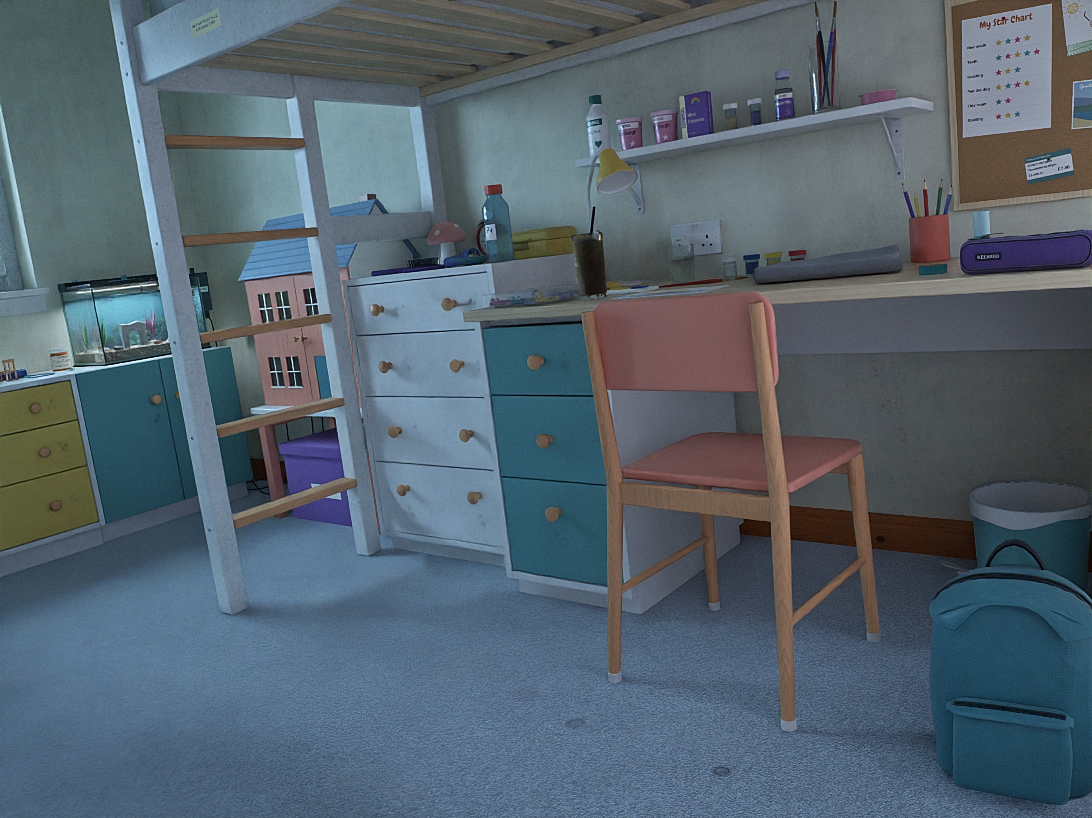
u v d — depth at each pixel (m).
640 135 2.265
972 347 1.920
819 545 2.281
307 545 2.798
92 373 3.015
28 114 3.203
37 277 3.242
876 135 2.024
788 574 1.439
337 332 2.513
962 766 1.217
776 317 2.182
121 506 3.102
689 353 1.486
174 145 2.126
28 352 3.223
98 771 1.577
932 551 2.125
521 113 2.615
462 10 1.948
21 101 3.183
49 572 2.821
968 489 2.062
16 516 2.833
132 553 2.929
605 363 1.605
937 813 1.212
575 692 1.672
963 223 1.951
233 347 3.771
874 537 2.206
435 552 2.560
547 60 2.435
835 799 1.270
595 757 1.450
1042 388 1.922
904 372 2.097
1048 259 1.336
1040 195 1.837
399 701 1.716
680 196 2.358
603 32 2.333
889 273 1.678
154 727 1.719
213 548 2.250
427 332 2.355
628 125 2.249
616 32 2.287
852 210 2.093
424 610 2.159
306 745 1.590
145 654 2.080
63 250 3.313
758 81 2.165
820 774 1.333
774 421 1.399
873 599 1.710
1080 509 1.605
